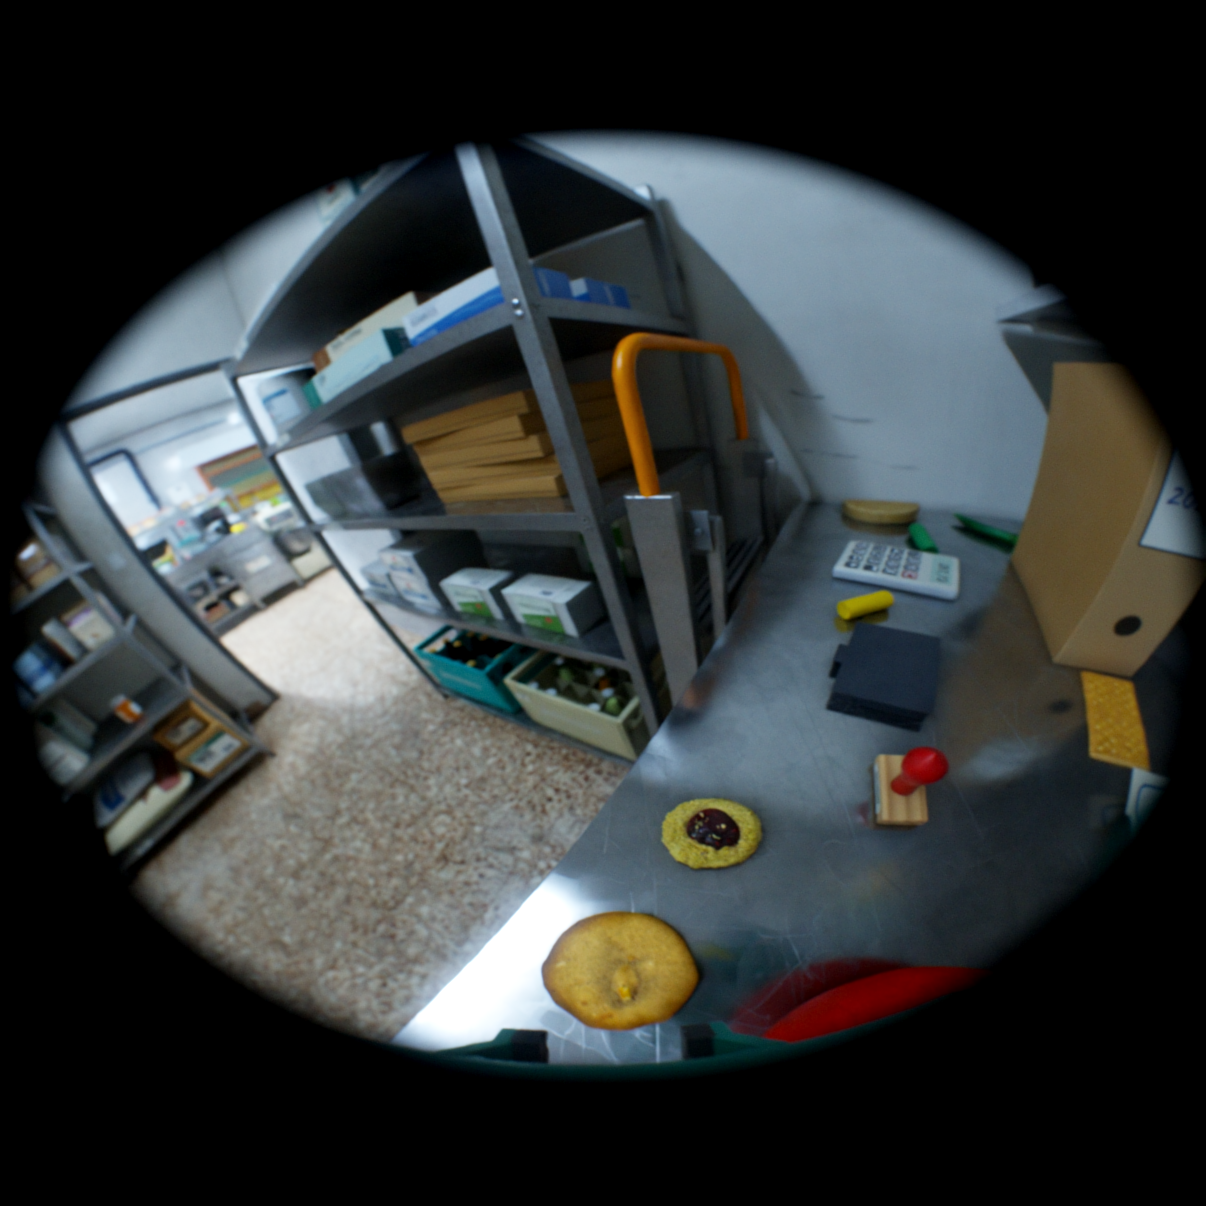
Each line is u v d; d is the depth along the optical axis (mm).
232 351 1125
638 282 547
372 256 373
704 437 705
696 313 557
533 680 1197
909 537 522
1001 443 458
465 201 284
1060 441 255
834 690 295
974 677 279
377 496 753
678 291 504
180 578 2360
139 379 832
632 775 281
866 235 317
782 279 443
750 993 123
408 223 305
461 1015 122
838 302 434
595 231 465
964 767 213
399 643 1338
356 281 447
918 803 192
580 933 168
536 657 1178
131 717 902
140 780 902
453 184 233
